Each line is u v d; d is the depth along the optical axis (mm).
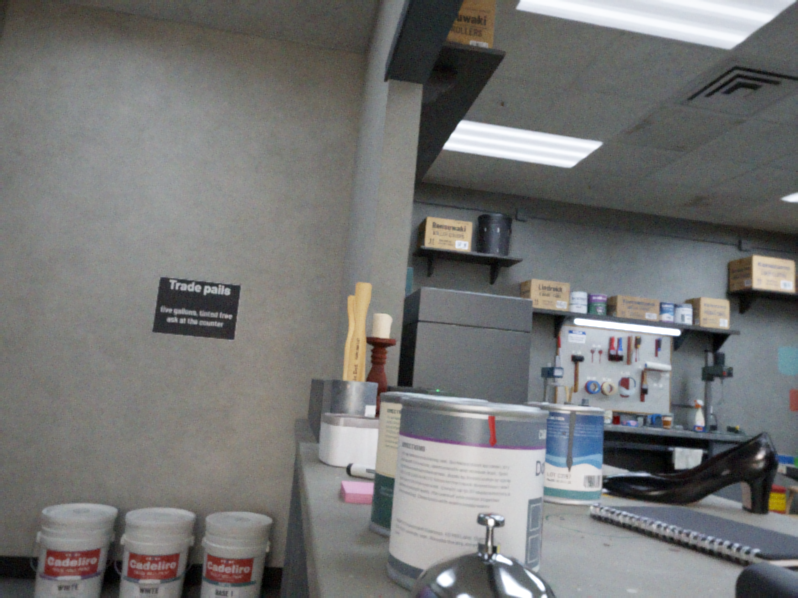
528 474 404
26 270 3058
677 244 5922
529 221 5698
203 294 3183
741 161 4513
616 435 5572
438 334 2152
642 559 533
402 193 2071
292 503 1623
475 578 292
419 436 413
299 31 3328
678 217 5944
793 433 5870
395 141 2090
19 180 3106
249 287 3228
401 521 415
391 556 422
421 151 3399
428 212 5546
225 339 3173
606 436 5555
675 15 2910
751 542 583
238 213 3268
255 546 2763
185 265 3188
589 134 4290
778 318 6002
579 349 5591
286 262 3277
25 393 2986
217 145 3295
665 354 5726
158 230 3188
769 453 843
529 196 5715
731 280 5911
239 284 3220
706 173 4801
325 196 3358
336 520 577
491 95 3853
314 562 452
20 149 3126
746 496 859
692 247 5944
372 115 2594
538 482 413
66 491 2962
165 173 3231
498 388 2163
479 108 4044
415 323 2181
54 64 3208
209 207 3246
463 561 305
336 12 3125
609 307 5630
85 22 3262
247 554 2736
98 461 3002
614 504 812
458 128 4379
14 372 2990
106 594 2782
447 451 399
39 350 3021
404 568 404
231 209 3264
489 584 288
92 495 2978
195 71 3327
